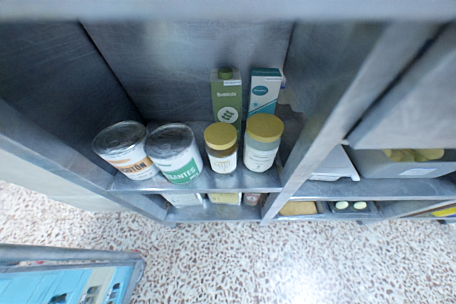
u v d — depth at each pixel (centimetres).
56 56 25.9
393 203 60.0
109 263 54.2
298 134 56.0
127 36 31.6
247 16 8.0
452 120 14.8
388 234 72.7
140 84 40.2
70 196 57.3
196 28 30.6
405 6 7.7
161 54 34.4
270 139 26.8
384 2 7.5
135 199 43.5
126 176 36.1
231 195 56.3
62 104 26.7
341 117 16.9
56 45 25.9
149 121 50.6
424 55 11.4
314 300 57.5
